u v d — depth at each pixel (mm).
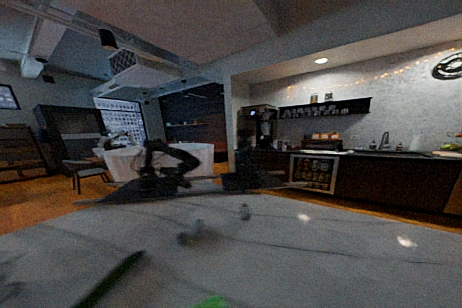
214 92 4840
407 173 1685
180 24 1674
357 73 2134
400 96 1977
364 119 2230
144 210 733
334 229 551
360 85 2152
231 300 333
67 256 470
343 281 365
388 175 1776
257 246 483
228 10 1501
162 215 684
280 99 2775
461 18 1294
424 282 356
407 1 1357
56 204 2311
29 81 3746
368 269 393
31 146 3662
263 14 1585
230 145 2857
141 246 501
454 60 1671
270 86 2805
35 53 2612
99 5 1391
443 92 1787
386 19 1448
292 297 334
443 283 353
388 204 1902
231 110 2636
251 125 2684
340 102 2320
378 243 478
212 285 366
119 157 1625
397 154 2029
